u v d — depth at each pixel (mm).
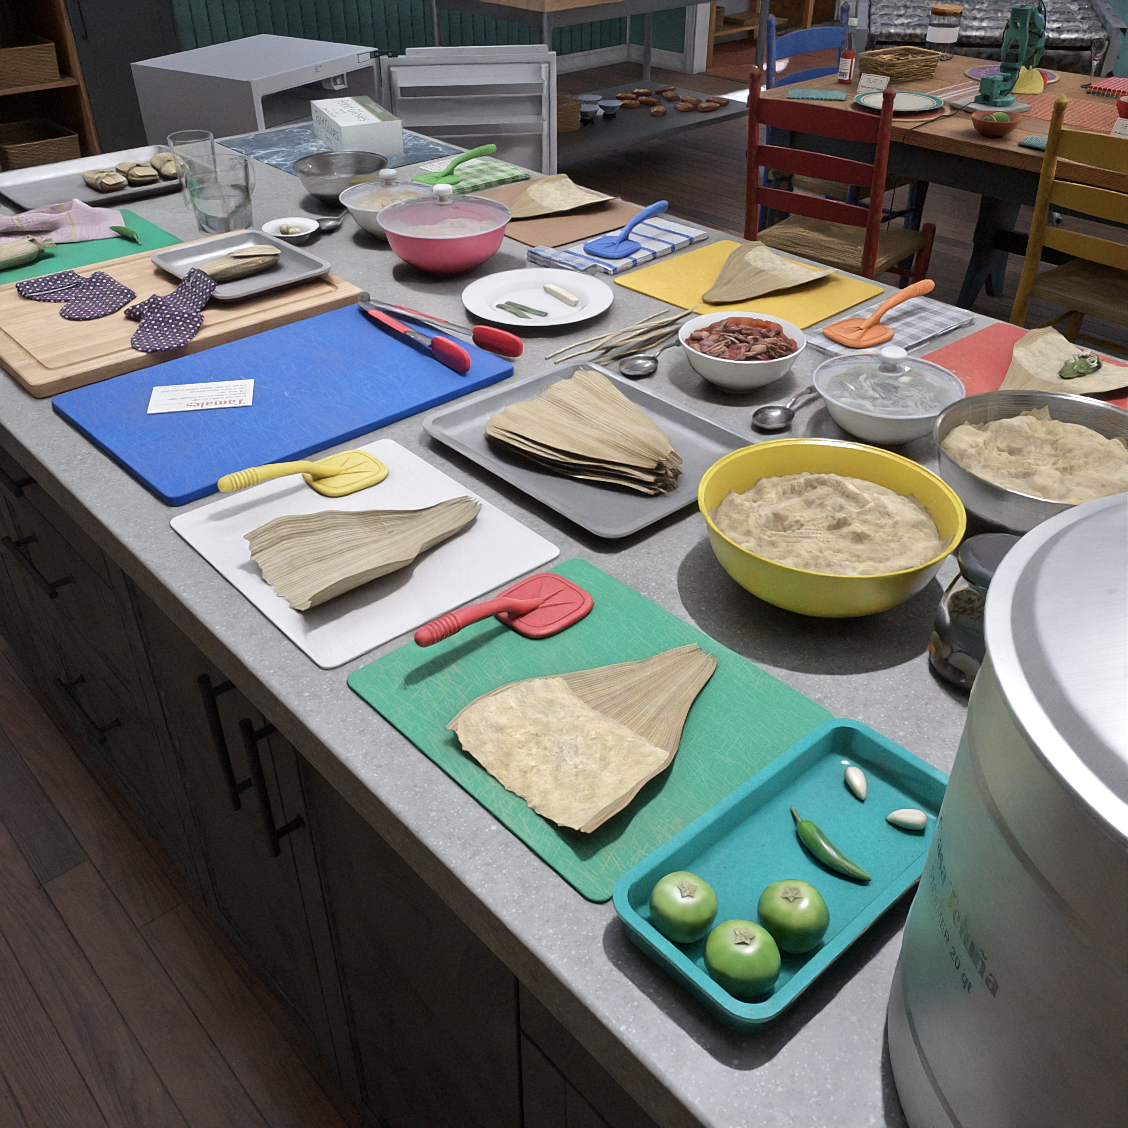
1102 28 4317
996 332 1437
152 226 1773
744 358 1269
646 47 5781
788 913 652
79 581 1515
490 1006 904
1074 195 2724
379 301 1478
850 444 1020
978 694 493
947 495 949
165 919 1817
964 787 497
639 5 4657
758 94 2974
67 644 1736
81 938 1789
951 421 1084
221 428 1210
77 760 2117
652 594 977
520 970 705
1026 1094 469
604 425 1169
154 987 1715
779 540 936
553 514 1087
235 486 1052
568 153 4734
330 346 1389
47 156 4883
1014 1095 477
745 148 5724
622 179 5280
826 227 3293
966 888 490
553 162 3905
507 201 1907
